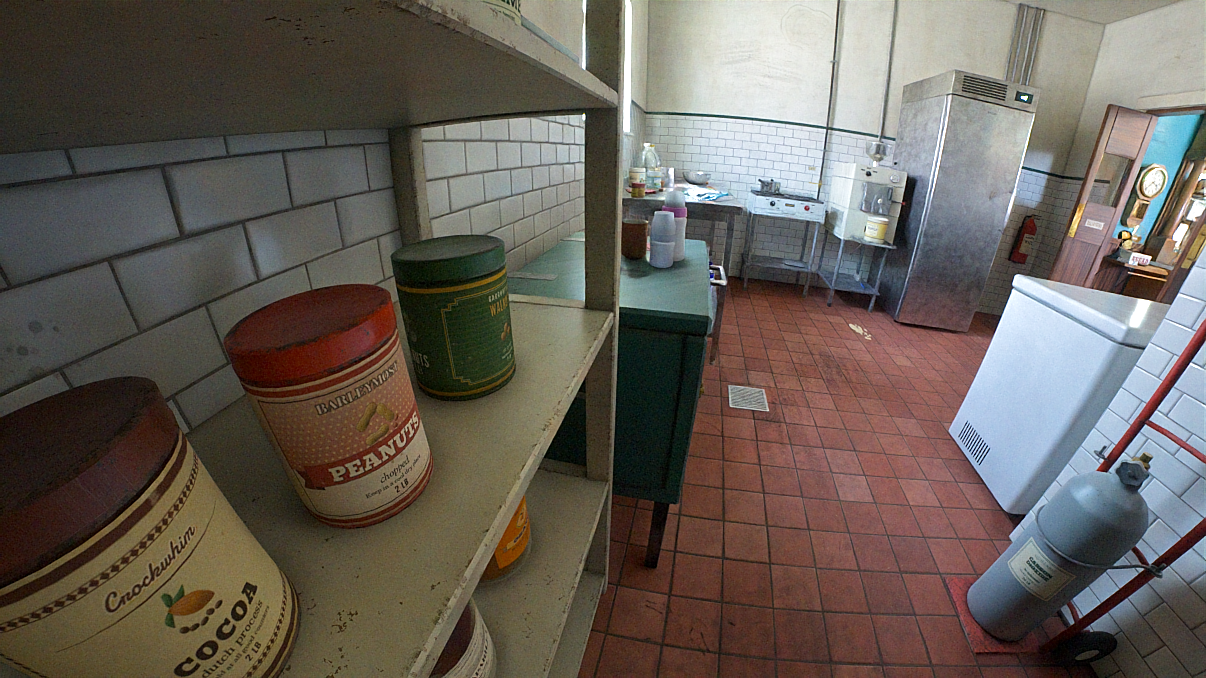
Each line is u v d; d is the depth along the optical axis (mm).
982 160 2033
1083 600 676
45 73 78
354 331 204
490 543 252
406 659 169
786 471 1446
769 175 3242
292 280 442
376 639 176
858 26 2436
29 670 66
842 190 2804
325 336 191
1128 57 1621
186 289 304
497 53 194
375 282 603
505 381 420
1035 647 676
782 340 2503
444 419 366
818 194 3159
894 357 2290
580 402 836
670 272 921
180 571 107
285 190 405
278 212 404
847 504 1268
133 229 244
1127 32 1588
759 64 2820
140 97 132
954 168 2126
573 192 1574
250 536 165
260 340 187
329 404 202
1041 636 702
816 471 1436
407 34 143
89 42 72
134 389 120
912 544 1071
